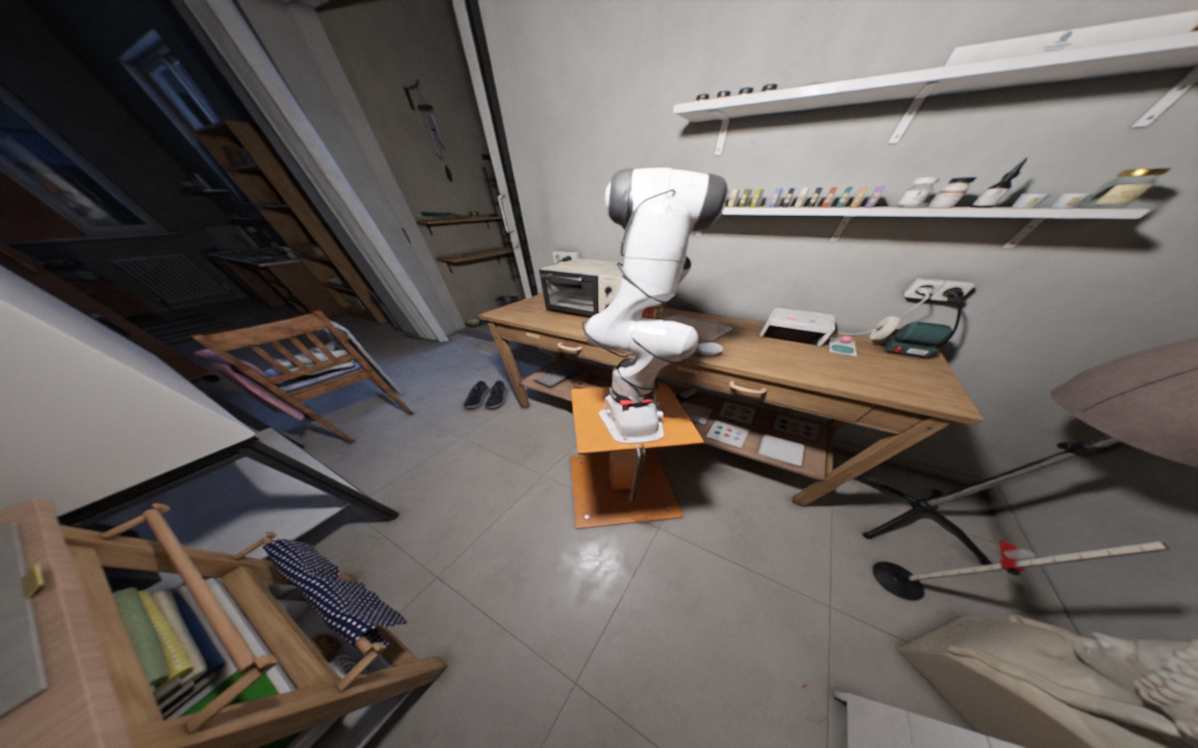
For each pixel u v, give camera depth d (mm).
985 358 950
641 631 881
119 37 2129
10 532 405
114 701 279
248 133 1921
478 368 2259
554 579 1003
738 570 1021
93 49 2377
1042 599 918
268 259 2763
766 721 727
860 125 727
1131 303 734
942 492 1253
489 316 1261
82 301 1583
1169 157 581
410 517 1205
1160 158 586
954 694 729
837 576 1001
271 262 2732
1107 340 798
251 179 2385
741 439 1238
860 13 620
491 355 2444
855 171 786
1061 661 623
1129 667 521
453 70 2048
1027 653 654
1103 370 673
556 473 1389
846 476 983
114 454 537
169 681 464
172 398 563
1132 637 733
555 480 1355
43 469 485
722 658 827
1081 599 846
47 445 478
